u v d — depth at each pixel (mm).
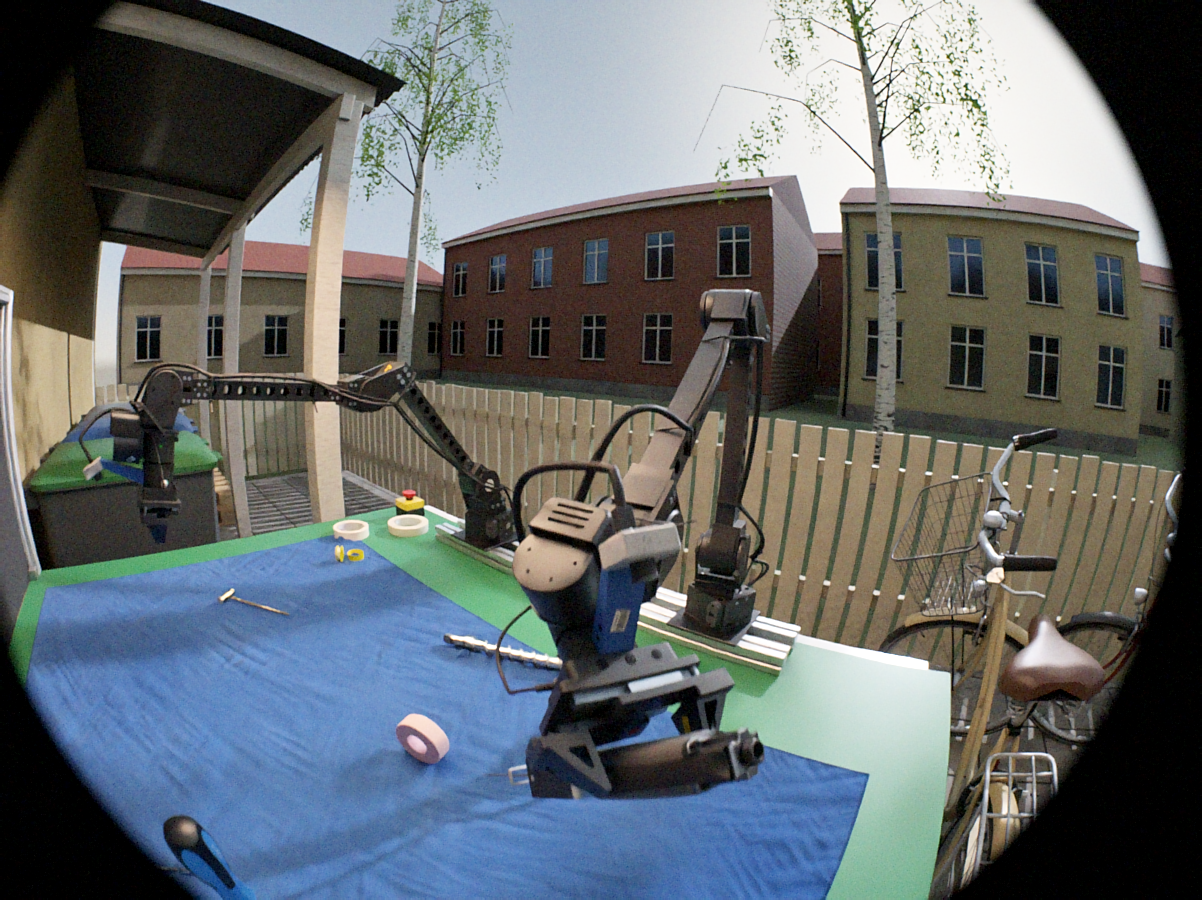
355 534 1176
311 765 421
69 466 777
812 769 443
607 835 377
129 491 927
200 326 3315
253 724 459
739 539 717
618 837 374
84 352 2125
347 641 724
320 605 828
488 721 574
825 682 630
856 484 1774
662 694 263
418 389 955
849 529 1796
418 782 437
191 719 416
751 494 2088
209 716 438
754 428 655
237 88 1175
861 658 677
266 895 204
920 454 1588
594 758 234
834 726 519
